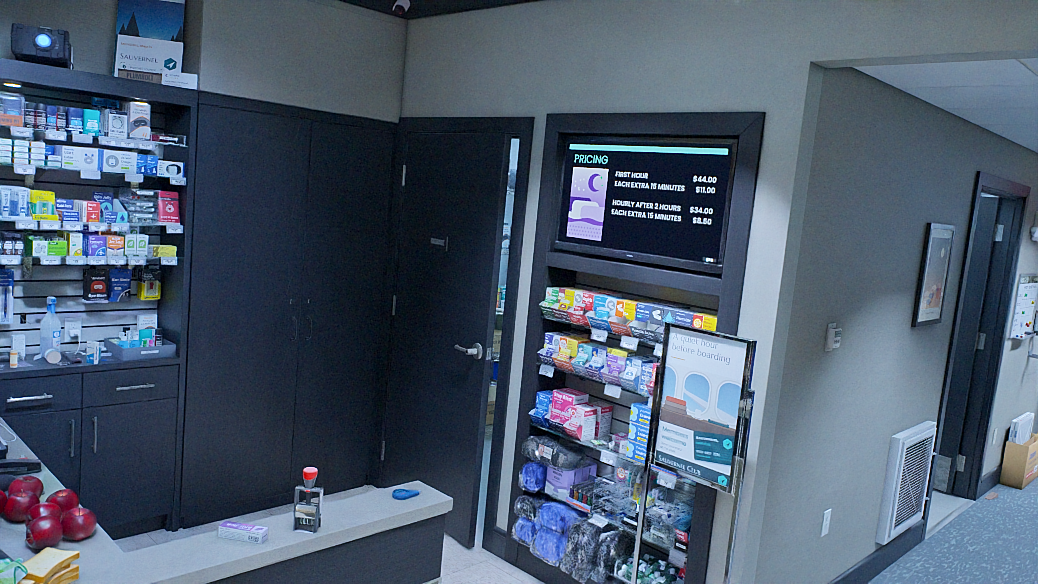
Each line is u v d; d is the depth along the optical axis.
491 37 3.963
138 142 3.808
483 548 4.045
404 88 4.481
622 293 3.675
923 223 3.911
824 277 3.162
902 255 3.766
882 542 4.089
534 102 3.759
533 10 3.753
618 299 3.441
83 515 1.901
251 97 3.856
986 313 5.414
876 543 4.133
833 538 3.672
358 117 4.311
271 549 1.953
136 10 3.676
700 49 3.112
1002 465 5.911
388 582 2.260
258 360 4.100
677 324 2.951
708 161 3.106
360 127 4.331
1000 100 3.449
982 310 5.440
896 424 4.077
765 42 2.917
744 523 3.012
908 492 4.323
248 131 3.878
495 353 6.137
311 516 2.059
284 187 4.059
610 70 3.432
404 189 4.497
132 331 3.832
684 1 3.160
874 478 3.957
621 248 3.418
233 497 4.115
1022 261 5.501
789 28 2.850
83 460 3.558
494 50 3.949
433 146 4.258
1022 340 5.870
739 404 2.773
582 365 3.513
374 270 4.539
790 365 3.057
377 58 4.335
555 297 3.684
